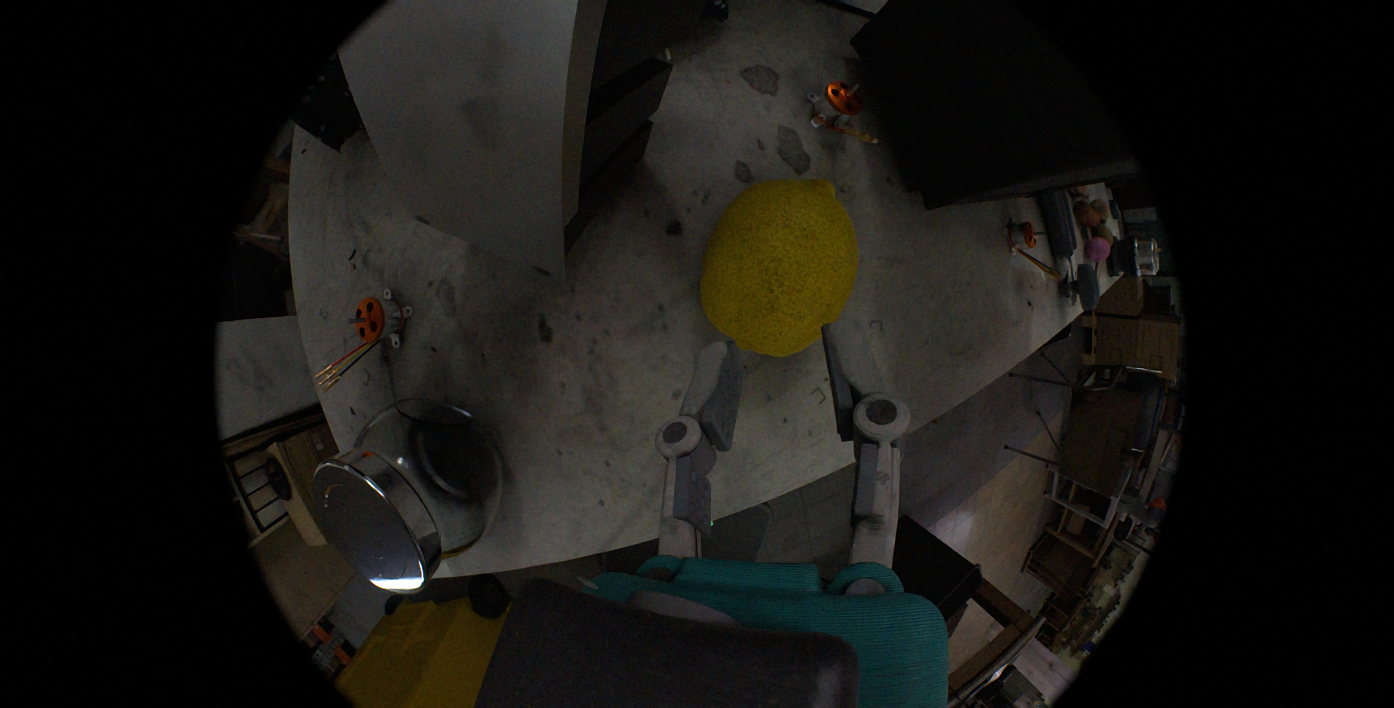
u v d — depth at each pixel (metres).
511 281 0.161
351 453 0.083
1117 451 0.597
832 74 0.163
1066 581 1.374
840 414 0.069
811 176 0.176
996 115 0.091
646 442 0.190
